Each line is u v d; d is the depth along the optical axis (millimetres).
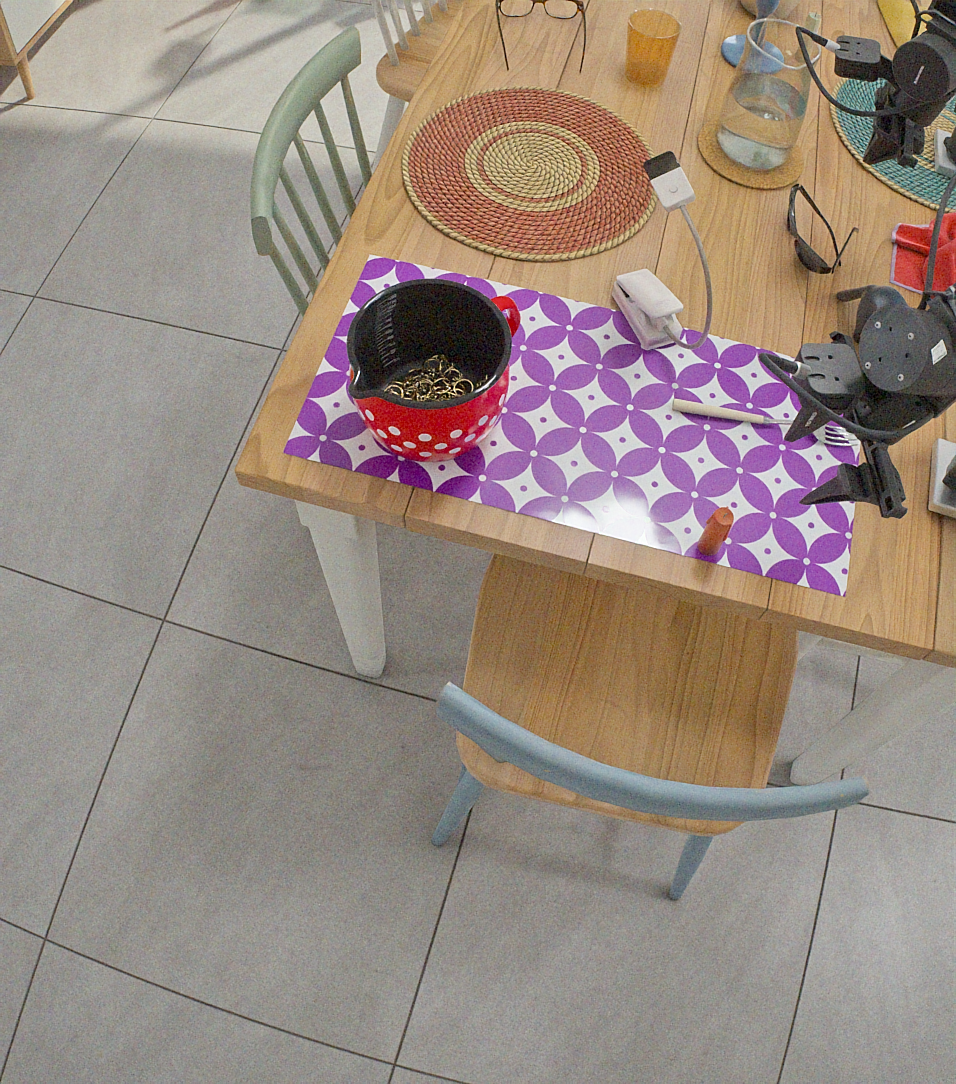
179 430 1891
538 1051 1395
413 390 1036
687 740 1183
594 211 1165
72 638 1690
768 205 1190
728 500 993
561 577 1279
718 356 1075
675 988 1443
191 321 2013
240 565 1765
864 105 1293
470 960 1463
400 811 1573
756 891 1516
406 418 914
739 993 1437
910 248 1160
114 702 1639
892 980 1439
